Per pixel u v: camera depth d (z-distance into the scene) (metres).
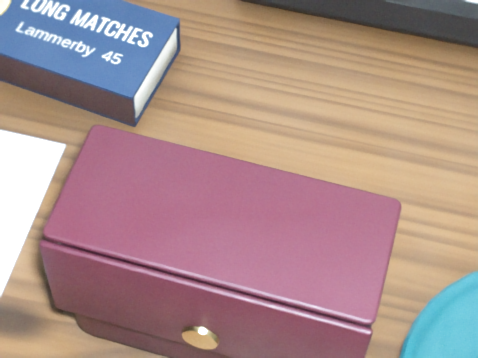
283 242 0.303
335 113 0.425
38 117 0.420
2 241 0.385
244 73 0.437
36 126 0.417
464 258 0.386
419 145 0.417
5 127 0.417
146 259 0.298
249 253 0.300
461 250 0.388
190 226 0.305
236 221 0.307
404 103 0.429
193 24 0.453
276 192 0.313
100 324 0.349
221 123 0.421
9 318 0.367
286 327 0.300
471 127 0.423
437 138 0.419
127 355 0.359
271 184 0.315
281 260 0.299
